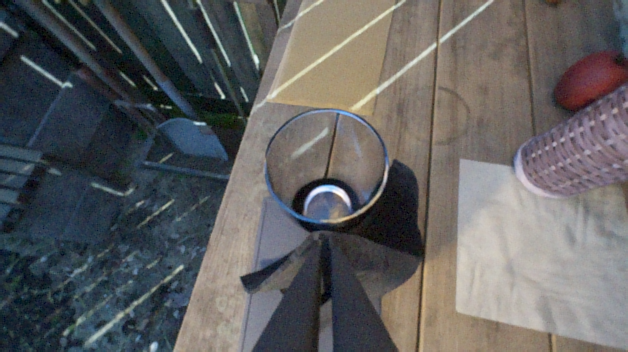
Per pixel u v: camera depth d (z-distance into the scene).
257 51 0.882
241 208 0.325
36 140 0.934
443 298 0.276
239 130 1.324
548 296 0.270
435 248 0.294
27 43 0.872
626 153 0.204
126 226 1.190
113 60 1.101
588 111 0.238
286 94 0.374
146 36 0.924
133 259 1.134
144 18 0.860
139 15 0.842
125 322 1.048
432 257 0.291
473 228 0.297
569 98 0.316
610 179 0.232
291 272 0.206
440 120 0.347
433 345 0.263
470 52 0.381
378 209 0.293
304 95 0.371
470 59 0.377
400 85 0.370
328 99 0.365
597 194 0.301
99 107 1.142
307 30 0.413
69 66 0.948
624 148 0.202
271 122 0.364
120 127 1.273
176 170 1.174
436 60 0.388
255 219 0.319
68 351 1.036
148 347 1.022
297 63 0.392
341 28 0.411
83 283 1.118
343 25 0.412
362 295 0.075
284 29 0.421
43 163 0.885
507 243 0.289
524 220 0.296
